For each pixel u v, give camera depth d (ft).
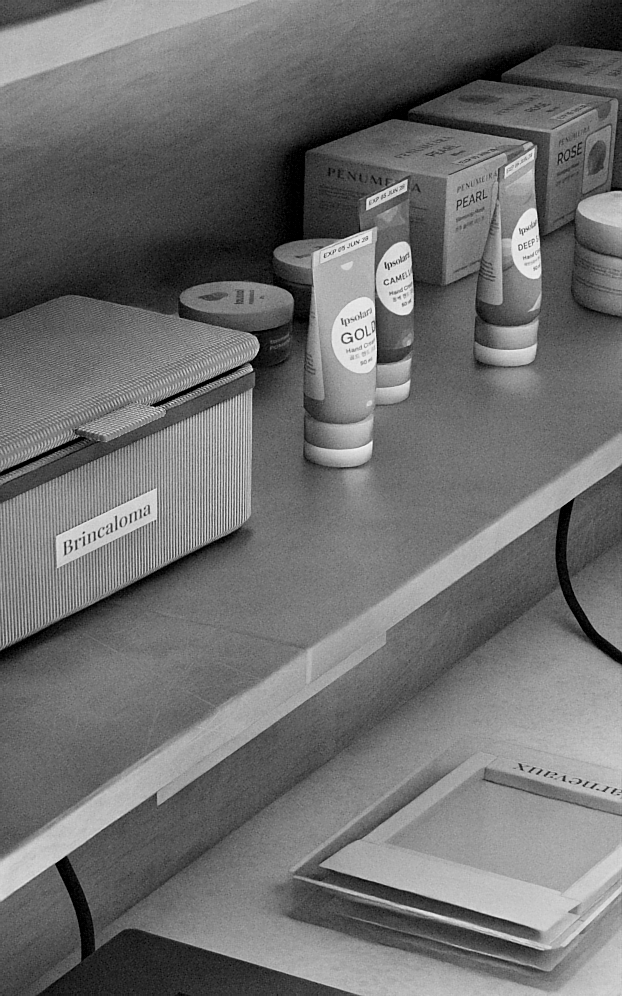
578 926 4.215
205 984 3.479
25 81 3.411
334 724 4.750
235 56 3.810
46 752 2.692
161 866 4.365
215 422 3.053
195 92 3.751
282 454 3.402
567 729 4.898
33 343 3.028
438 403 3.569
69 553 2.908
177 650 2.901
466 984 4.144
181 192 3.800
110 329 3.074
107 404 2.883
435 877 4.261
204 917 4.306
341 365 3.284
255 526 3.200
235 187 3.918
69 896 4.141
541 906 4.188
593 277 3.879
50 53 2.186
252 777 4.543
